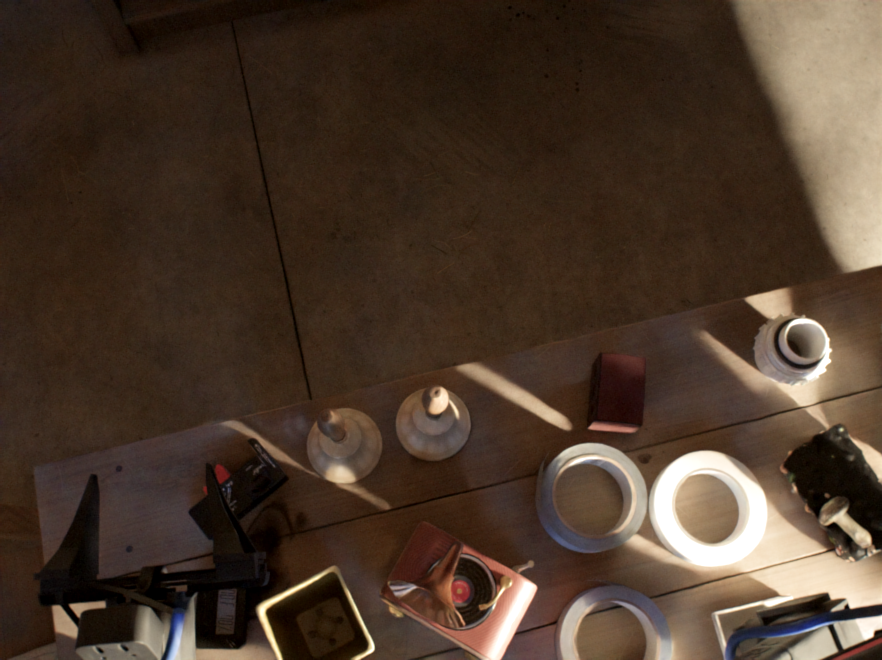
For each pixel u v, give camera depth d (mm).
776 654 676
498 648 815
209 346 1837
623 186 1937
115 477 959
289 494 951
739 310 1008
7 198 1944
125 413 1796
